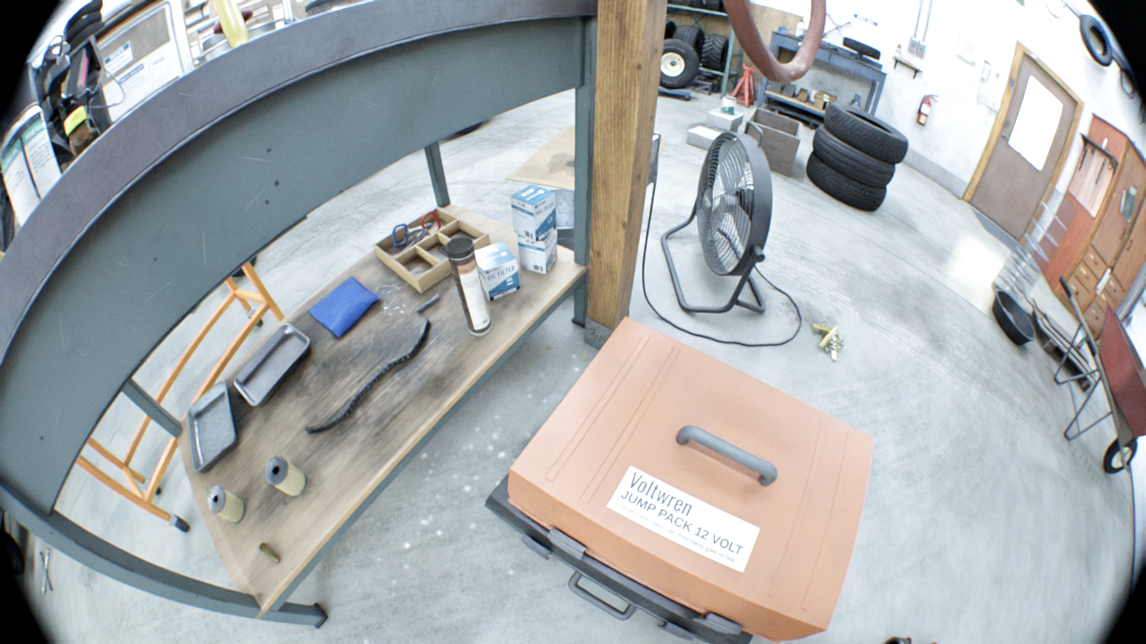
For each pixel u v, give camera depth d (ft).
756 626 1.240
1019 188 5.896
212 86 0.523
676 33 9.870
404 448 2.133
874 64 7.530
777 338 3.759
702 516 1.345
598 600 2.010
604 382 1.770
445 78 1.292
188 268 0.744
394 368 2.524
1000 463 2.416
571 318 3.915
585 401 1.702
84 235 0.341
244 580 1.385
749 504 1.365
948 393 3.174
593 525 1.372
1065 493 1.684
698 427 1.484
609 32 1.618
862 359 3.559
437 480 2.765
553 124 7.871
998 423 2.777
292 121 0.866
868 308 4.111
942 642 1.389
